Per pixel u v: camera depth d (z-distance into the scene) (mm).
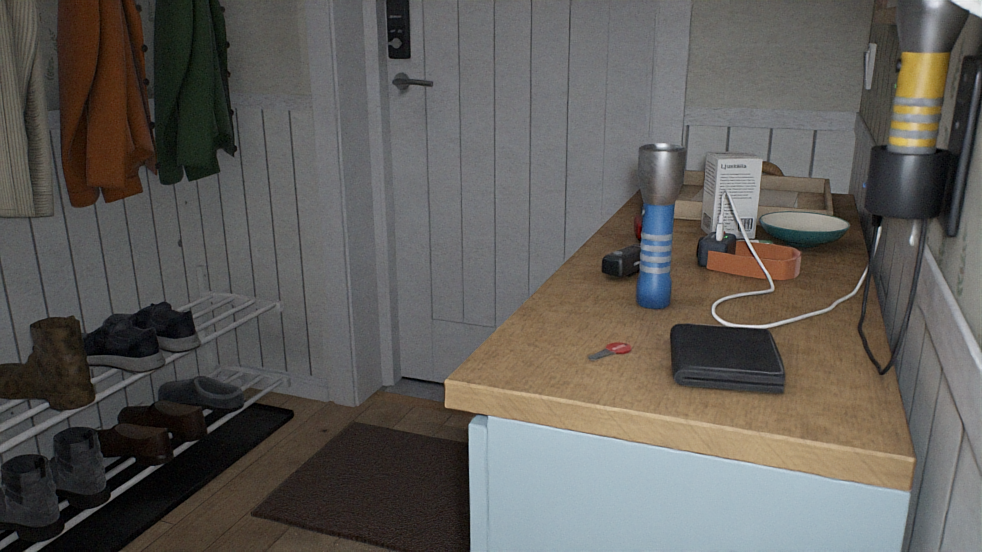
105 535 1877
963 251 564
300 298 2471
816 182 1394
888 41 1272
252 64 2288
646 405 640
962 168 574
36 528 1641
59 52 1800
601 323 814
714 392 661
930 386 626
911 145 594
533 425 668
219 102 2150
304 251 2413
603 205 2245
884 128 1184
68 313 1995
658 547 657
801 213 1146
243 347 2619
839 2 1695
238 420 2416
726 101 1837
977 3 312
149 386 2282
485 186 2372
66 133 1823
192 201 2366
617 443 643
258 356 2606
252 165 2392
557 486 676
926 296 653
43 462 1622
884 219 1055
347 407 2501
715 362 676
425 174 2426
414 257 2527
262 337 2576
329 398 2545
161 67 2059
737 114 1831
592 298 888
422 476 2095
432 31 2292
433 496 2006
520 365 716
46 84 1869
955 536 496
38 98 1671
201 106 2090
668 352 742
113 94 1814
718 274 968
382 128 2378
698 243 1005
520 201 2344
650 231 831
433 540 1835
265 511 1950
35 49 1632
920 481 623
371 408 2493
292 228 2404
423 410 2478
